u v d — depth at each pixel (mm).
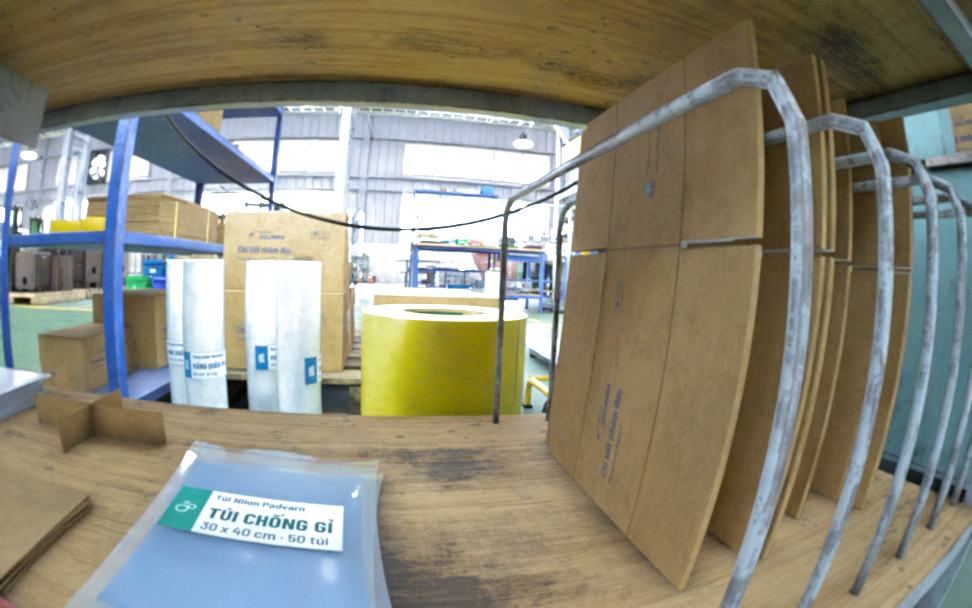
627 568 341
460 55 598
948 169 497
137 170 13076
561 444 595
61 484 321
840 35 350
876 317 196
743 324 290
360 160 15049
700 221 352
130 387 976
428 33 530
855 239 424
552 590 316
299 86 667
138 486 380
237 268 1225
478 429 727
